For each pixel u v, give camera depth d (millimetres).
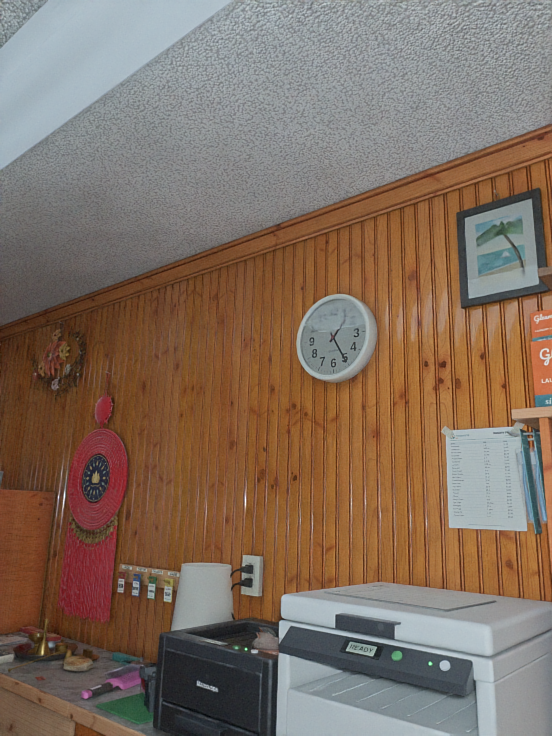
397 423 1587
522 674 991
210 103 1406
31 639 2069
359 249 1797
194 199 1846
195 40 1218
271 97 1378
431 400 1537
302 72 1297
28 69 1230
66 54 1185
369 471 1612
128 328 2517
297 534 1723
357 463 1642
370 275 1750
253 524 1842
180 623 1637
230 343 2083
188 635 1426
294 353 1878
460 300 1524
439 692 1135
